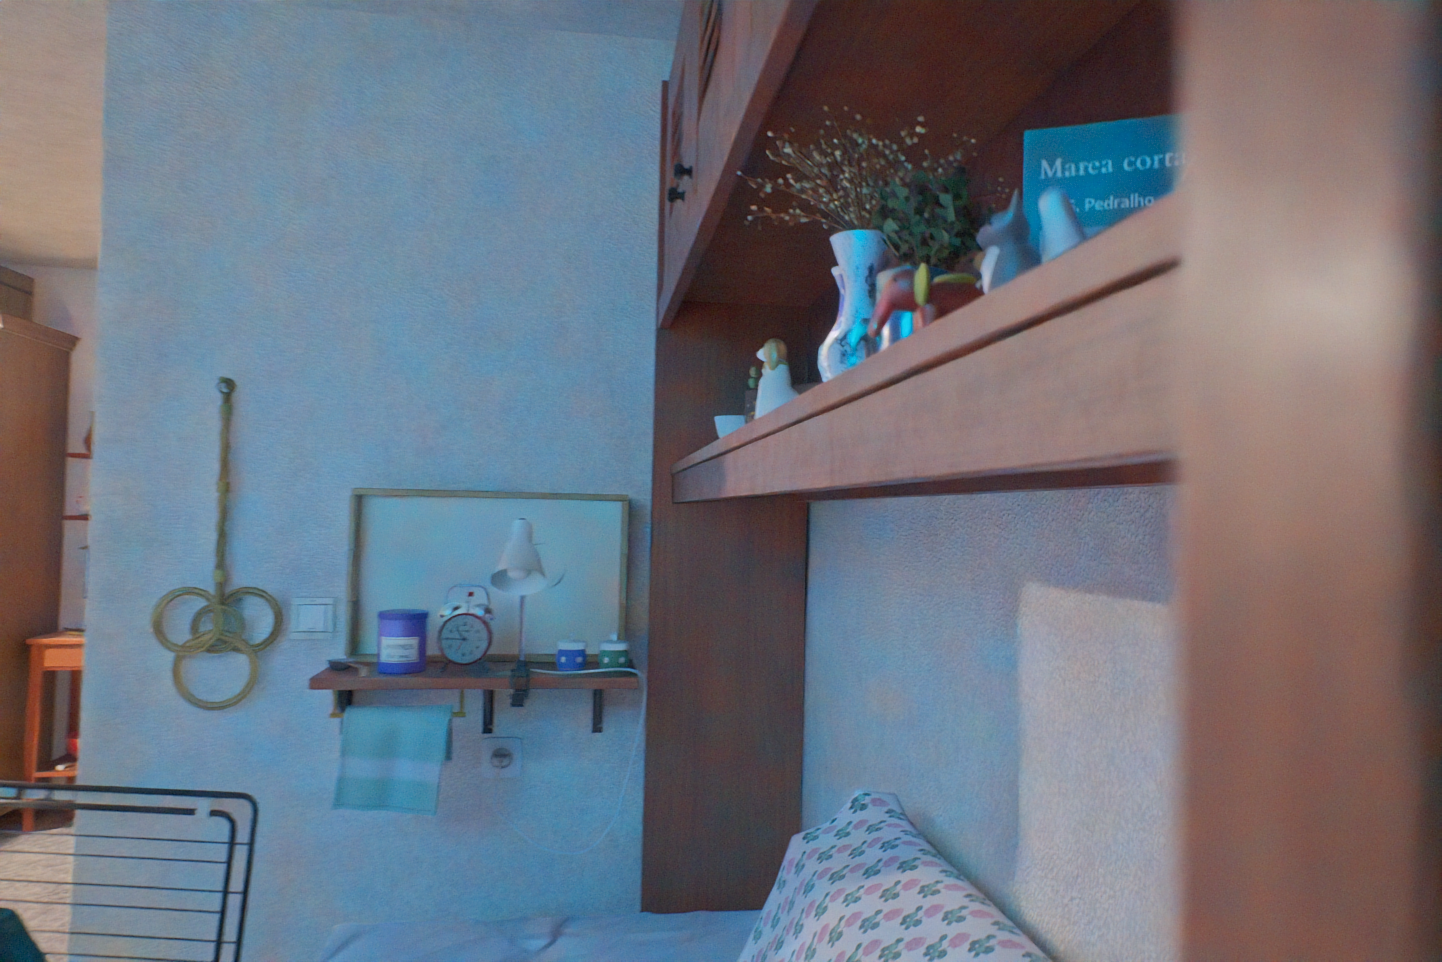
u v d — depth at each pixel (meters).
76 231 3.961
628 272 2.203
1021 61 1.017
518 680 1.907
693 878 2.151
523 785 2.148
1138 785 0.888
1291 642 0.080
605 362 2.191
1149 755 0.872
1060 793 1.029
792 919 1.290
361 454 2.120
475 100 2.168
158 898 2.051
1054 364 0.405
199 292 2.087
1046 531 1.073
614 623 2.147
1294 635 0.080
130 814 2.047
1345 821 0.075
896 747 1.559
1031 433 0.423
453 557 2.107
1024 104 1.120
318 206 2.121
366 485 2.120
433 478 2.138
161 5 2.091
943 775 1.357
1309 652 0.078
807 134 1.218
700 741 2.159
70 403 4.577
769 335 2.200
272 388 2.101
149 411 2.069
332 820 2.096
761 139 1.237
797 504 2.199
